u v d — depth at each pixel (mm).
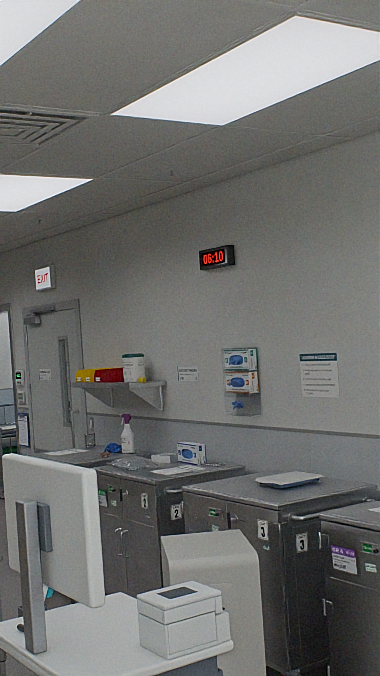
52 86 3157
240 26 2671
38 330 7778
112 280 6582
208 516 4415
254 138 4219
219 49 2866
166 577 3745
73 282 7144
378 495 4344
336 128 4123
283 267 4890
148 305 6158
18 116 3474
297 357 4835
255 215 5075
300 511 4016
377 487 4292
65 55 2829
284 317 4909
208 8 2507
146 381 6146
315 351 4707
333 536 3635
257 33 2712
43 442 7833
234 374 5216
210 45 2827
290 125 4001
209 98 3434
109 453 6032
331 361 4602
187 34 2710
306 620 4012
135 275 6286
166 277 5934
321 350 4666
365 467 4439
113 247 6538
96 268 6788
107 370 6255
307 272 4723
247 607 3542
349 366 4494
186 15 2550
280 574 3949
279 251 4911
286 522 3964
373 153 4265
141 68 3017
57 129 3724
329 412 4642
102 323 6759
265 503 4009
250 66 3058
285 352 4920
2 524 8835
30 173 4688
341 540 3596
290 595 3962
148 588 4973
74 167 4620
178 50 2855
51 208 5935
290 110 3729
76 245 7058
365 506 3768
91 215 6352
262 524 4039
